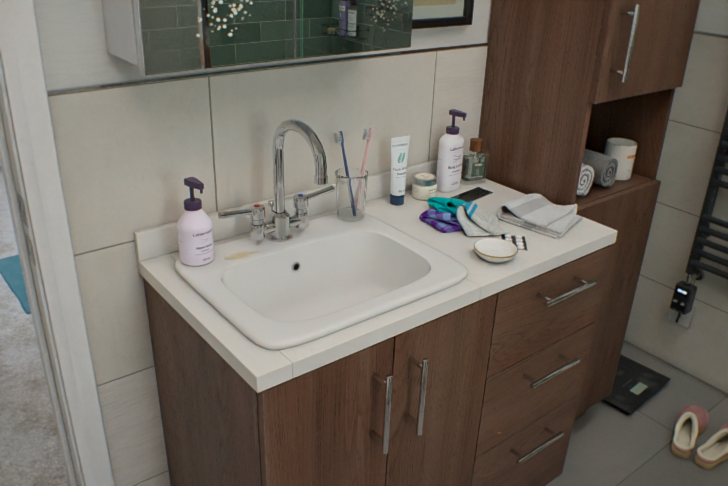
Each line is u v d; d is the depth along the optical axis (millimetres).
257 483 1134
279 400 1053
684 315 2450
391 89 1583
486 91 1772
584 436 2176
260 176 1443
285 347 1067
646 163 1874
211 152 1349
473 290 1266
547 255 1409
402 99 1616
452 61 1673
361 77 1515
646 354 2613
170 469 1560
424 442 1355
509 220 1550
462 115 1635
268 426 1058
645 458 2090
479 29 1703
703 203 2216
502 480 1637
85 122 1172
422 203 1646
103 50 1154
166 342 1337
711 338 2396
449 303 1234
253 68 1338
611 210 1750
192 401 1299
